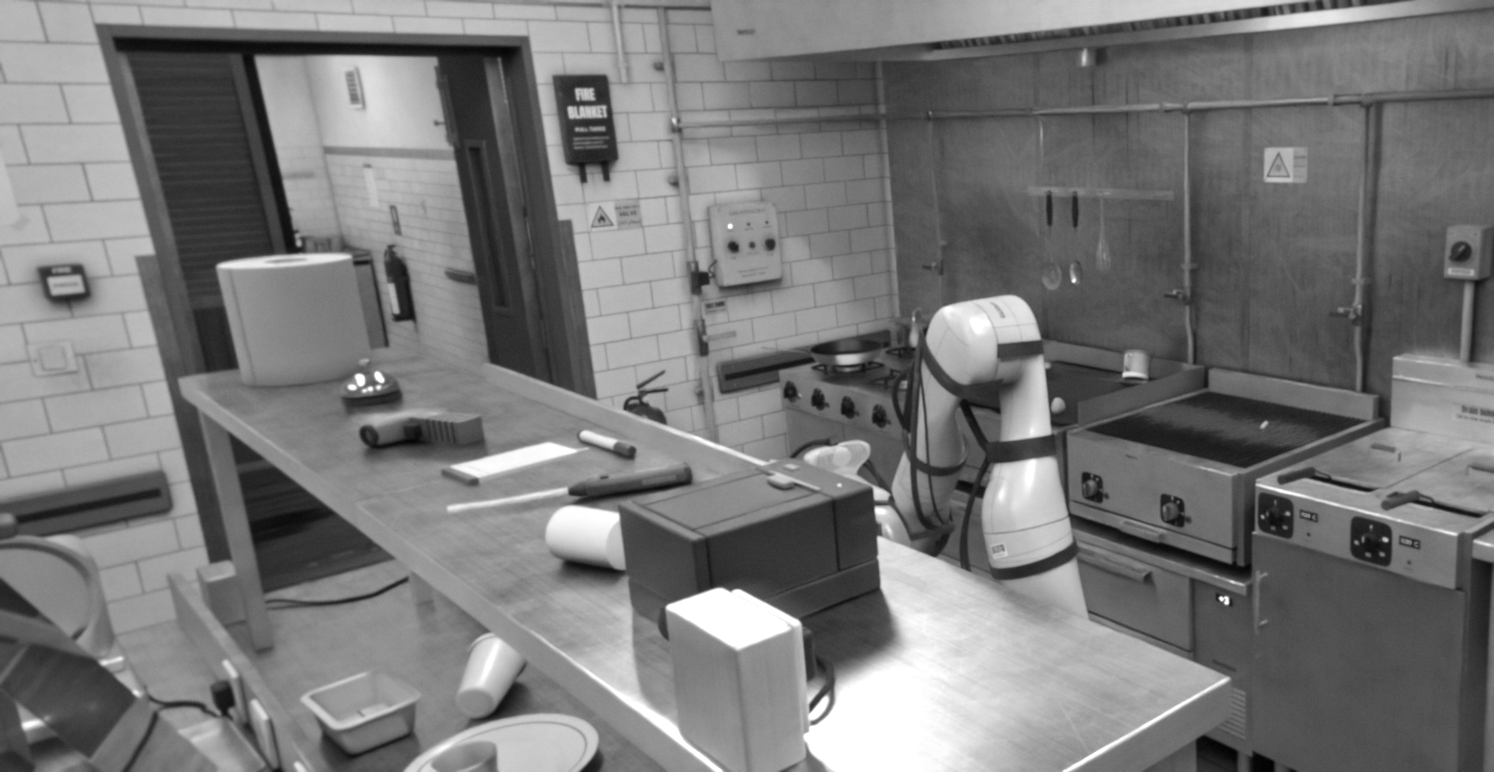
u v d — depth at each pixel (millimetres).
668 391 4513
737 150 4554
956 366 1190
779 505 1026
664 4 4283
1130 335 4151
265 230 6601
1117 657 938
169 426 3508
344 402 1893
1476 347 3221
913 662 945
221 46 3574
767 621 795
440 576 1213
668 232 4415
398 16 3731
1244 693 3140
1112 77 3977
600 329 4298
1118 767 821
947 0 3028
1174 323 3990
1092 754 803
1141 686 891
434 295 8027
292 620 2404
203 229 6422
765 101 4603
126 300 3401
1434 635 2660
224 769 1863
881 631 1003
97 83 3299
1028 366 1223
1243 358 3803
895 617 1029
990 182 4533
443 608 2419
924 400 1245
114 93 3325
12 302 3253
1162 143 3875
